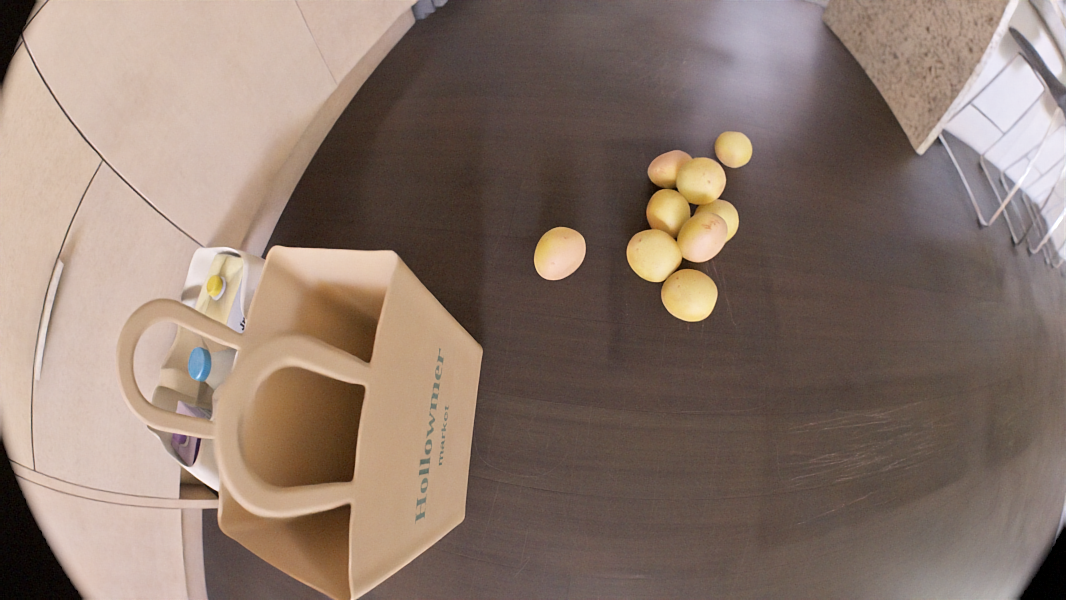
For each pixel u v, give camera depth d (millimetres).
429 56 888
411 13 987
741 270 546
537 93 767
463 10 1039
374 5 705
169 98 266
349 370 182
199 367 267
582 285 547
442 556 365
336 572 165
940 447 337
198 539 296
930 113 596
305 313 305
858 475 363
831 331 484
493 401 472
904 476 336
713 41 896
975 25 273
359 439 186
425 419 294
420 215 621
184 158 328
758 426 430
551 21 951
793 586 294
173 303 146
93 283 176
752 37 930
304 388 295
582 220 601
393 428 233
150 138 252
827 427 412
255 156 487
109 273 207
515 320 525
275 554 149
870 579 253
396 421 238
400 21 940
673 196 538
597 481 415
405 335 260
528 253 576
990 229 557
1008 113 472
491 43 897
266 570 311
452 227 605
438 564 359
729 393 458
